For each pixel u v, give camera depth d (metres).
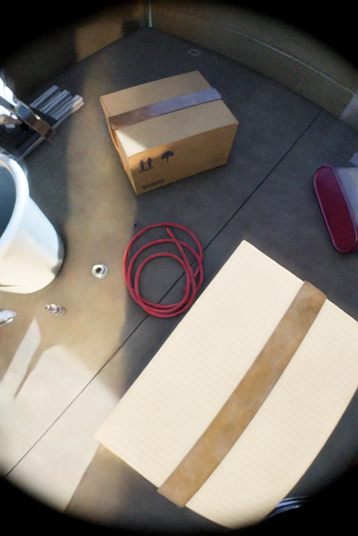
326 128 0.775
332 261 0.633
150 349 0.569
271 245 0.646
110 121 0.566
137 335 0.578
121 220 0.666
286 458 0.315
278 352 0.358
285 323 0.370
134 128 0.561
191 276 0.604
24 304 0.598
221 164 0.714
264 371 0.350
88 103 0.802
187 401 0.340
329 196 0.631
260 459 0.315
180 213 0.673
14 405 0.526
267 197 0.689
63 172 0.714
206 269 0.626
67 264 0.629
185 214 0.672
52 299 0.602
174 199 0.686
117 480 0.483
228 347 0.362
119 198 0.686
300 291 0.385
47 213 0.673
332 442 0.501
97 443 0.507
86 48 0.859
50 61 0.788
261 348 0.362
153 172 0.624
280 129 0.767
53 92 0.789
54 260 0.569
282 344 0.361
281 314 0.377
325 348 0.361
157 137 0.552
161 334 0.579
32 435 0.507
